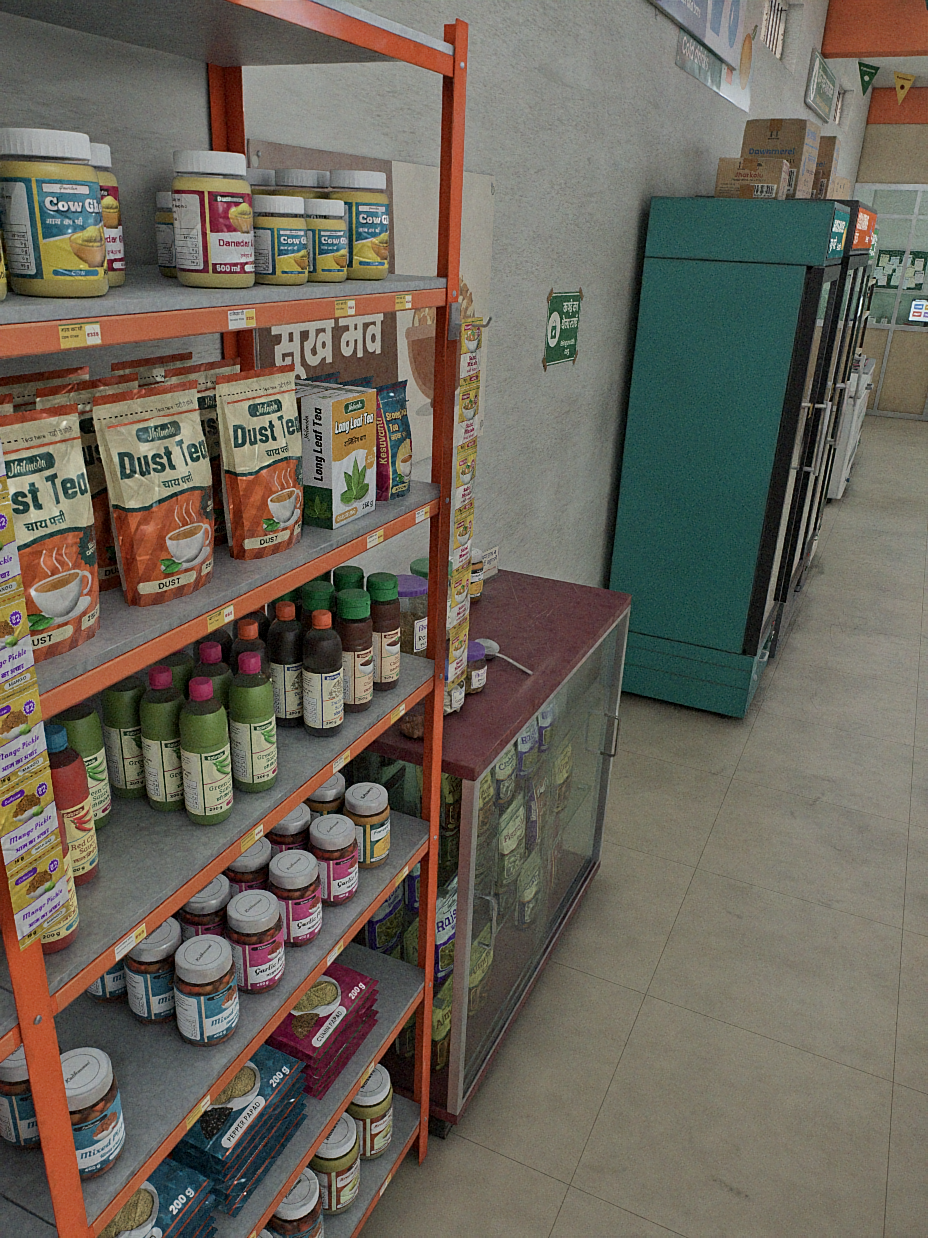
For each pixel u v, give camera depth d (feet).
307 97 5.222
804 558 15.854
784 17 18.122
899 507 23.554
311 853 4.790
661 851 10.041
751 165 10.673
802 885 9.609
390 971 6.014
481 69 6.966
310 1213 5.275
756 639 12.186
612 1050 7.575
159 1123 3.681
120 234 3.005
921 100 32.120
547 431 9.815
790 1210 6.390
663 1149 6.776
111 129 4.074
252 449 3.495
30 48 3.654
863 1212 6.398
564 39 8.214
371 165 5.884
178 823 3.716
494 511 8.930
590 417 11.052
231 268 3.126
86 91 3.922
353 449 4.050
